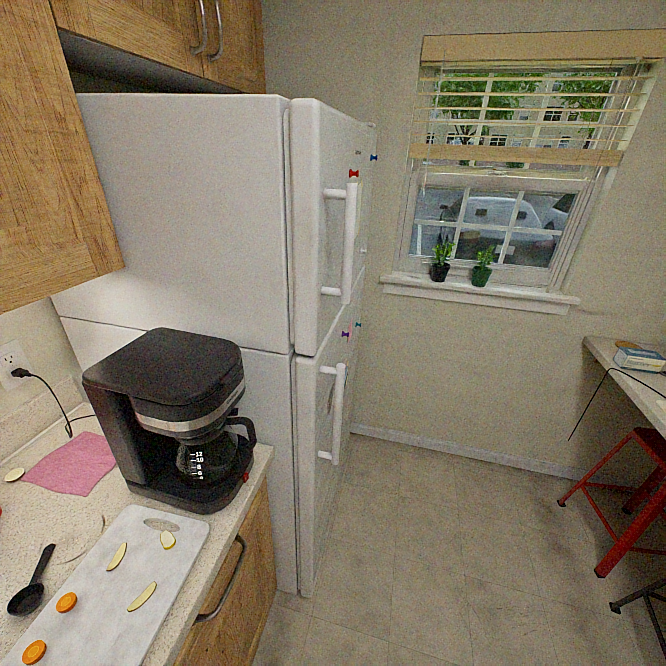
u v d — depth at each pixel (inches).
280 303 26.12
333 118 22.42
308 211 22.09
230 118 20.51
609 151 45.28
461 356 65.77
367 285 63.45
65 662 18.93
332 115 22.07
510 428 71.13
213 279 26.60
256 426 34.03
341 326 38.88
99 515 26.85
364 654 46.36
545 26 41.11
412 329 65.58
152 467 27.79
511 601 52.52
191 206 24.01
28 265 20.13
